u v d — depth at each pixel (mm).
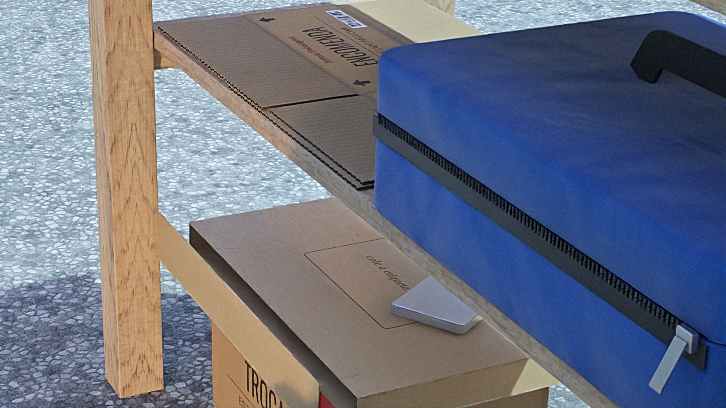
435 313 1392
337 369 1315
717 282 768
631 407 851
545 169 891
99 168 1566
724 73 948
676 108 974
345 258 1518
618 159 890
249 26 1500
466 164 974
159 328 1627
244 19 1522
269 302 1427
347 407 1322
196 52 1420
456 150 983
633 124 945
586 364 885
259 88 1332
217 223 1588
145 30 1496
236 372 1546
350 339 1365
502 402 1410
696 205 831
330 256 1522
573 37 1109
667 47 995
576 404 1652
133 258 1582
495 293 967
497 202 944
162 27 1490
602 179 862
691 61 975
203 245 1606
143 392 1648
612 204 838
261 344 1355
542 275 913
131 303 1601
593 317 871
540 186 899
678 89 1008
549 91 998
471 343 1364
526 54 1069
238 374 1541
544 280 912
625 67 1048
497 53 1070
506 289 954
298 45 1448
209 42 1449
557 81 1017
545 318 918
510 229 936
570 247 878
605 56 1070
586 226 862
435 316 1386
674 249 792
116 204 1551
